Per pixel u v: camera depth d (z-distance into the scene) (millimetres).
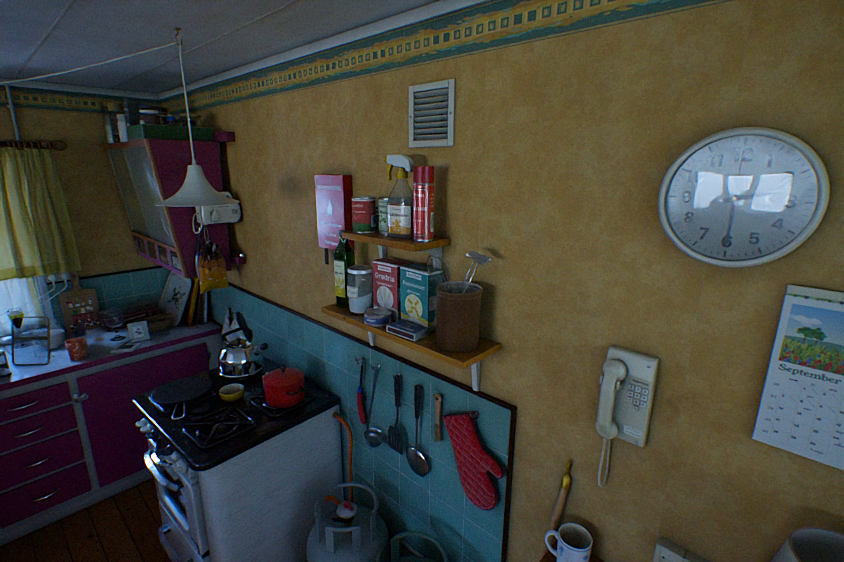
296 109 1672
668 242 862
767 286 766
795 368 751
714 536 902
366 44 1344
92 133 2456
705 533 913
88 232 2524
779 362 765
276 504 1662
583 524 1117
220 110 2123
